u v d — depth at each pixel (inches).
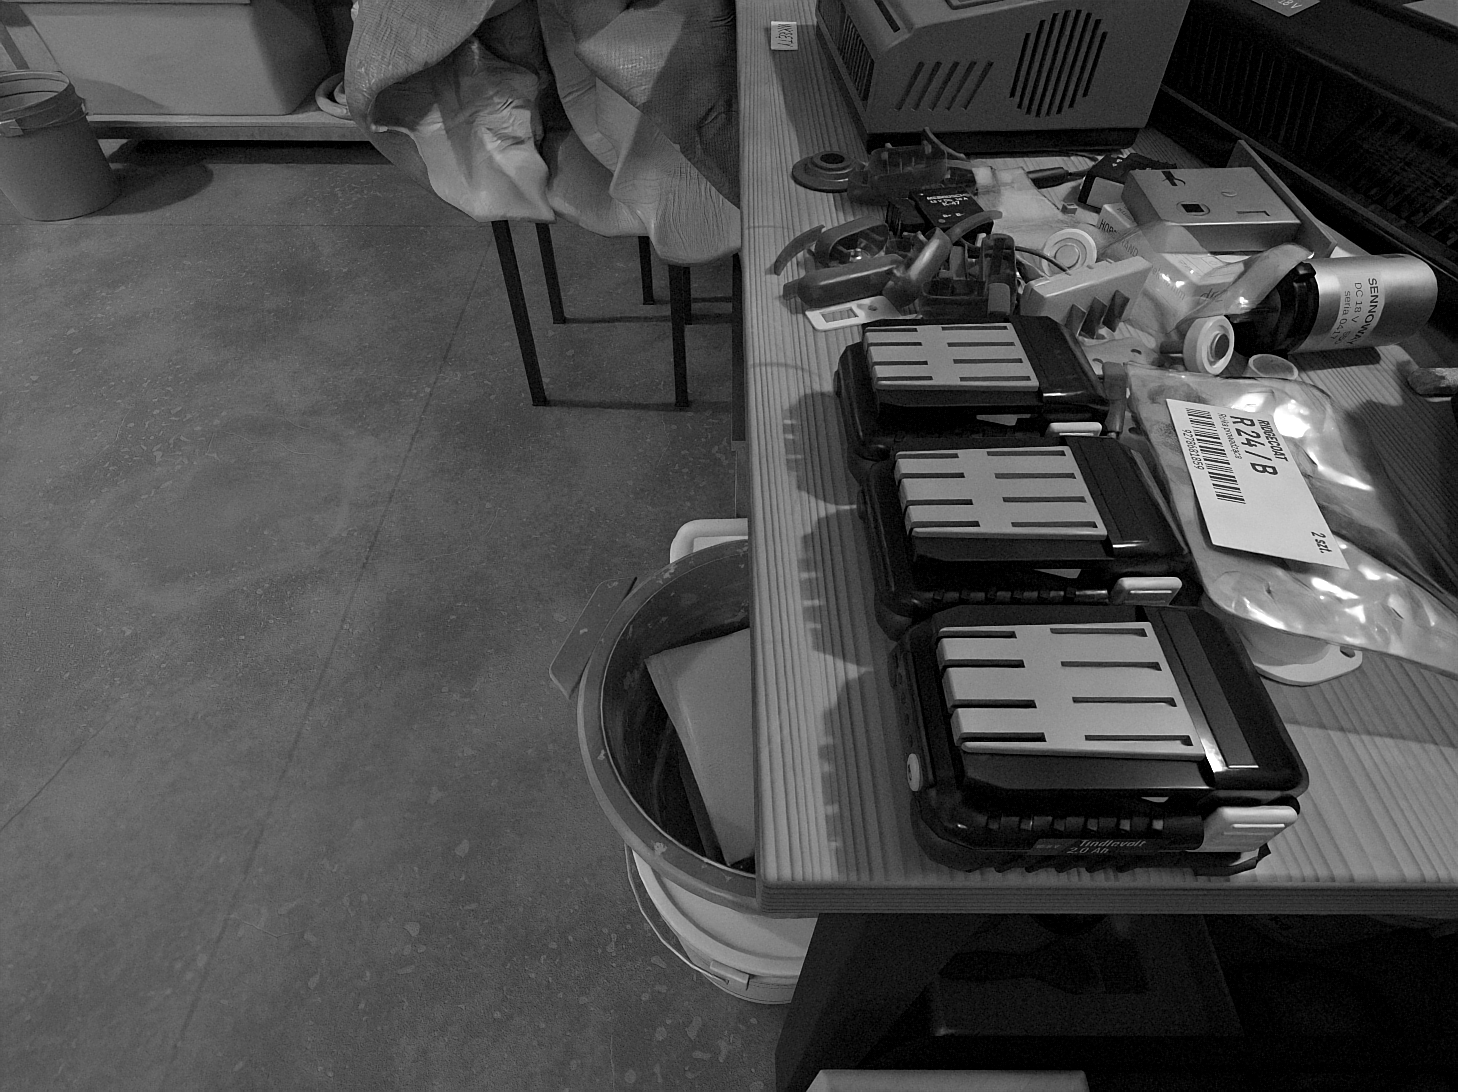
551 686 42.89
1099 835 7.07
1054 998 32.98
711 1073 31.41
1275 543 8.99
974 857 7.38
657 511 51.46
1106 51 16.75
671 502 51.99
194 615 45.88
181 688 42.71
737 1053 31.85
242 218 76.80
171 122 80.40
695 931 25.40
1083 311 12.87
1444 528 10.85
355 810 38.34
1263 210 14.17
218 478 53.28
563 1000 33.06
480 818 38.11
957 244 15.26
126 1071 31.37
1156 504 9.04
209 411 57.84
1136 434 12.10
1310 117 15.36
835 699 9.07
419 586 47.34
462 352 62.70
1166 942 34.41
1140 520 8.75
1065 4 16.03
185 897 35.68
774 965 24.76
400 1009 32.82
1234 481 9.91
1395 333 12.78
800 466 11.60
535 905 35.52
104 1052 31.78
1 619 45.64
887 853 7.93
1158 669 7.54
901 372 10.48
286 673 43.36
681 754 26.24
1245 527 9.20
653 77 35.06
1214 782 6.80
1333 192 15.16
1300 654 9.25
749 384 12.90
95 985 33.35
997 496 8.98
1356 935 31.71
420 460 54.52
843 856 7.91
